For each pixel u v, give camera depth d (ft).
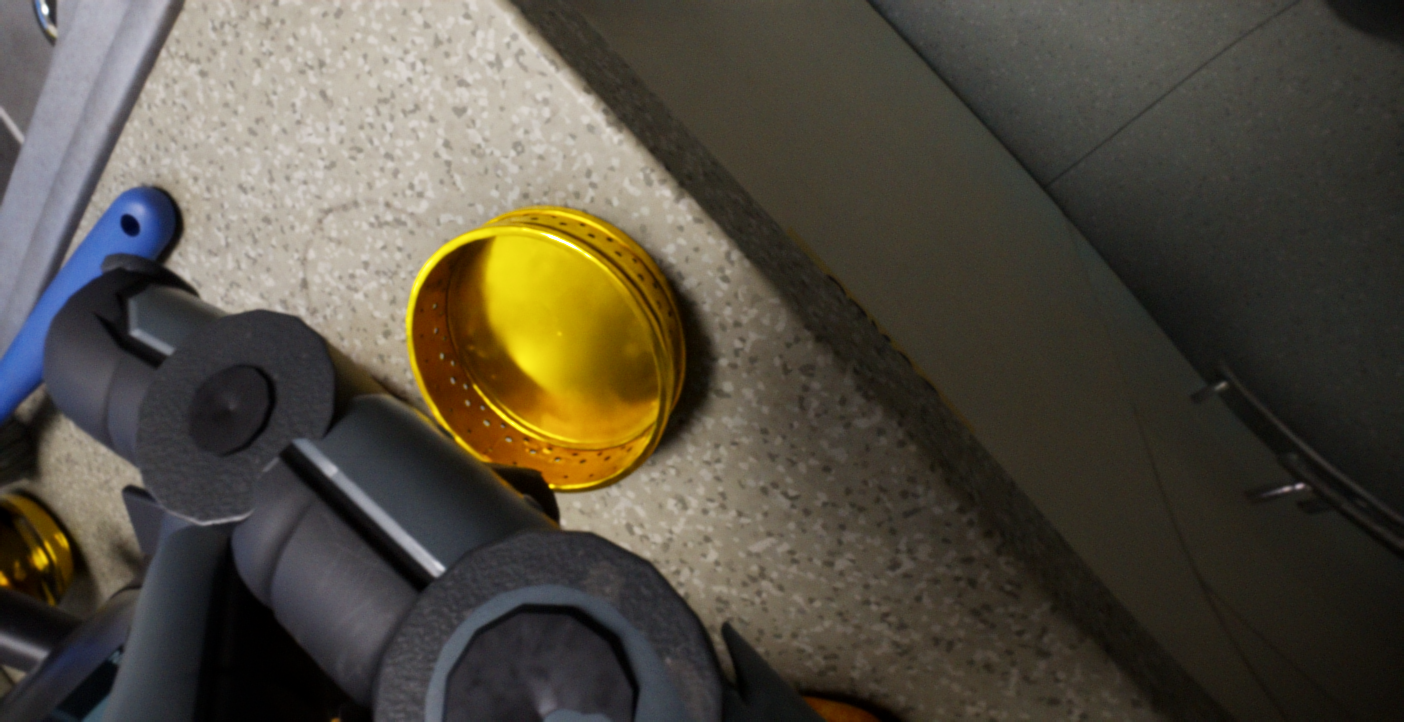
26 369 1.016
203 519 0.198
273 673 0.201
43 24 1.775
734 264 0.661
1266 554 1.588
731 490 0.729
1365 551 2.351
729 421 0.707
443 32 0.705
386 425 0.211
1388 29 2.454
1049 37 3.041
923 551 0.669
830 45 1.891
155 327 0.238
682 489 0.750
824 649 0.741
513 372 0.784
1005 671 0.671
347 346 0.874
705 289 0.678
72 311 0.243
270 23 0.781
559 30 0.709
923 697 0.713
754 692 0.165
